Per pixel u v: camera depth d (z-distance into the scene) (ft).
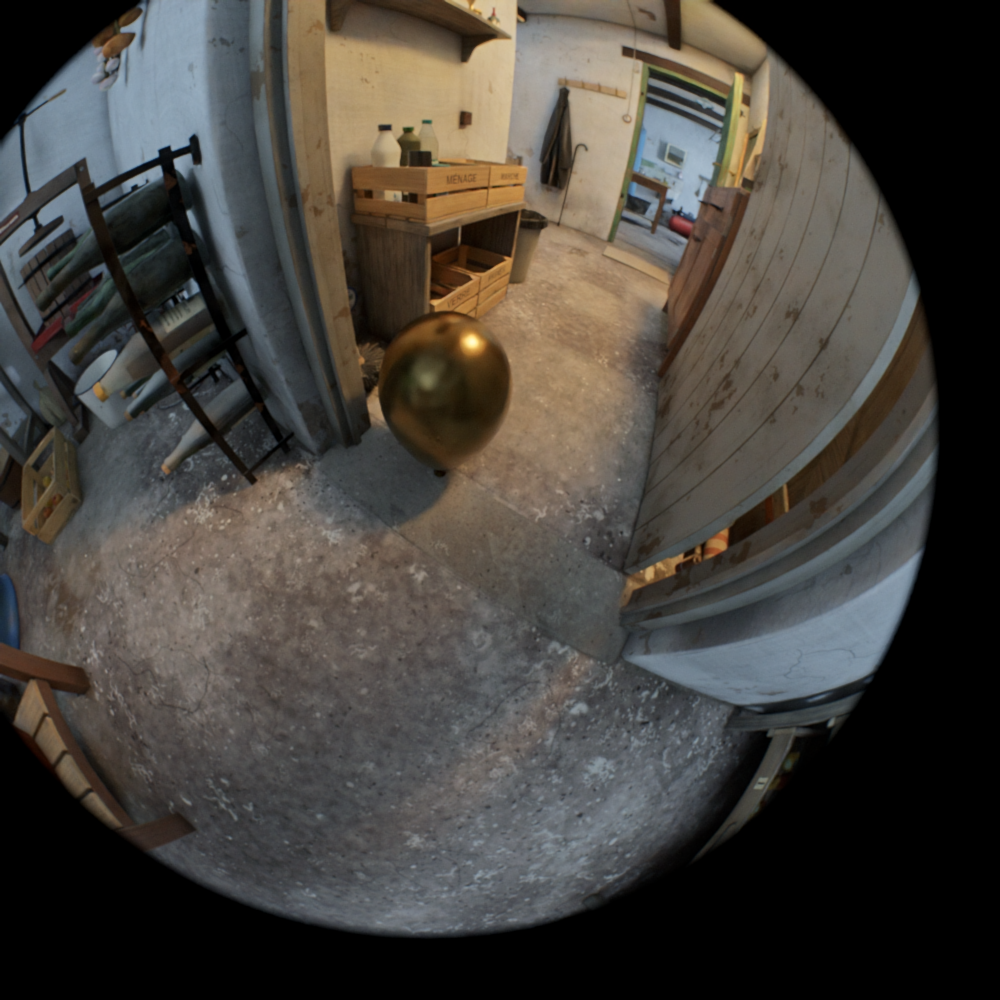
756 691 0.656
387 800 0.939
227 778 0.824
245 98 0.642
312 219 1.210
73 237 1.576
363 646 1.675
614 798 0.732
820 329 0.526
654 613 1.374
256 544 2.071
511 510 2.329
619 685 1.393
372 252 2.757
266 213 1.151
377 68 1.508
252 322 1.571
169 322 1.279
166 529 2.043
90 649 1.106
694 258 2.857
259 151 0.886
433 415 1.703
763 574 0.677
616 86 3.605
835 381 0.427
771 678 0.521
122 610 1.483
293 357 1.832
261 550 2.045
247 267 1.249
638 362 3.576
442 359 1.629
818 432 0.512
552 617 1.792
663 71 2.296
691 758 0.741
